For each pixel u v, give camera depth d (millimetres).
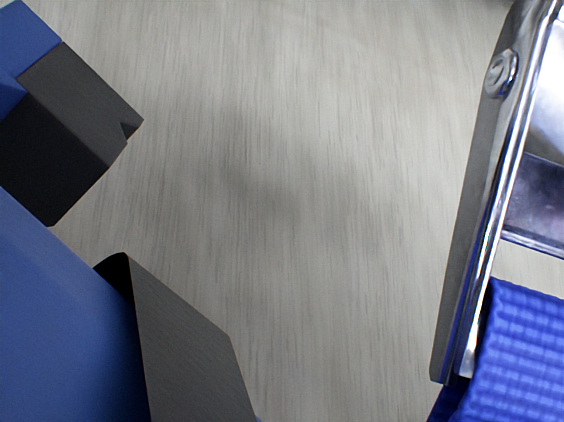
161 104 205
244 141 211
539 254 242
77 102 87
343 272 208
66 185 83
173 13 218
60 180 83
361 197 221
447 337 99
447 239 228
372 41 247
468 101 255
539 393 99
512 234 105
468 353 98
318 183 216
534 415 99
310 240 208
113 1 211
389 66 246
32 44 88
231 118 212
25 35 88
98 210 186
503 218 100
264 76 223
